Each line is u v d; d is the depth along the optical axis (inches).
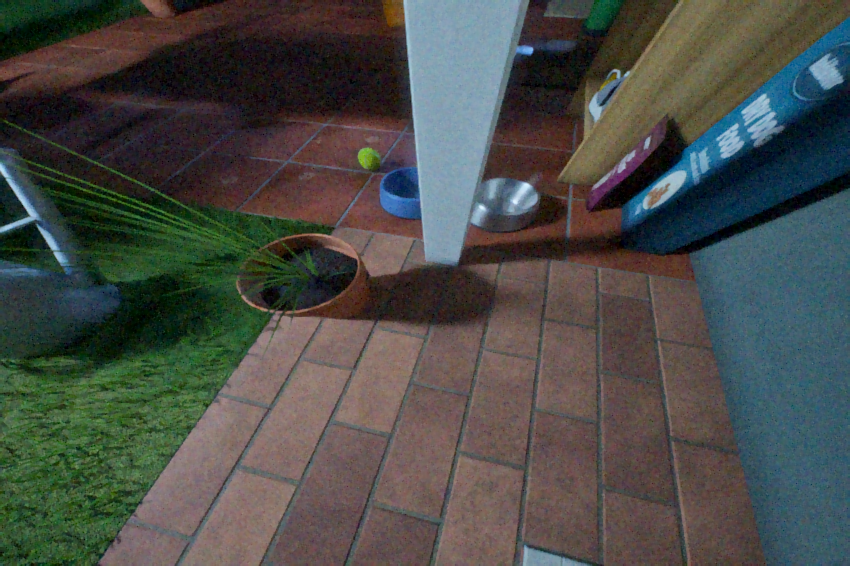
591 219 21.78
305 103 32.54
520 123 29.90
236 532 11.57
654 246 18.73
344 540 11.43
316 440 13.42
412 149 27.21
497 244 20.34
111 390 14.74
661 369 15.34
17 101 32.94
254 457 13.04
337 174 25.01
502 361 15.54
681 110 16.38
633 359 15.60
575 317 17.06
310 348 15.98
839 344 10.94
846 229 11.82
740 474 12.65
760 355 13.47
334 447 13.26
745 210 13.76
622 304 17.54
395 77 36.50
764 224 15.26
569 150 27.06
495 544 11.35
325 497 12.21
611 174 19.45
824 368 11.14
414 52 6.14
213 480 12.55
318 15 51.79
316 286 12.48
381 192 20.81
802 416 11.33
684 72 14.50
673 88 15.33
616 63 24.96
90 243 20.51
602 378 15.02
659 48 13.73
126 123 30.05
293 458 13.01
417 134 8.41
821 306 11.83
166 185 24.18
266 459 12.99
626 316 17.08
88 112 31.43
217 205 22.73
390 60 39.78
